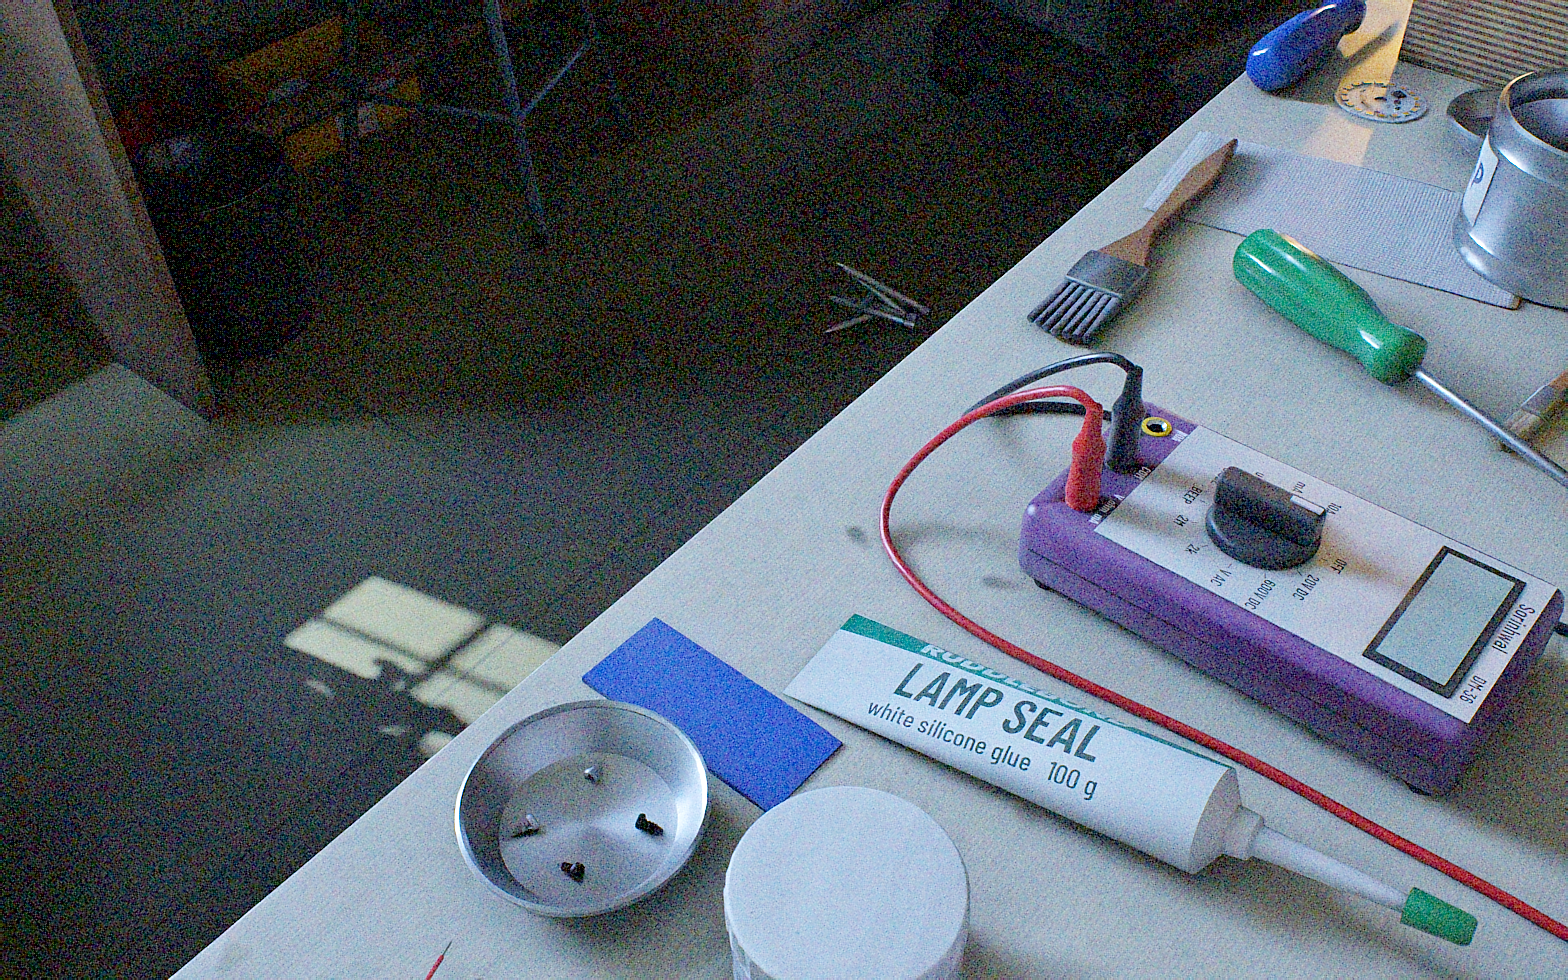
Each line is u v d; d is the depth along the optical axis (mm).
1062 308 566
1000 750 401
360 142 2218
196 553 1576
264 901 391
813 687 436
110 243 1626
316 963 377
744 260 1956
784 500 500
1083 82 2006
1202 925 378
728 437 1691
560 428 1712
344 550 1573
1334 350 552
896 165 2123
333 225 2049
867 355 1796
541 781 412
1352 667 396
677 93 2303
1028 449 516
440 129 2240
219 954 380
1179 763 382
